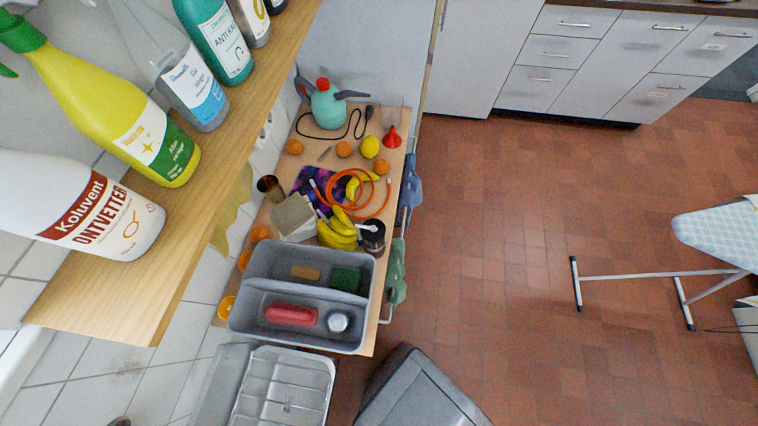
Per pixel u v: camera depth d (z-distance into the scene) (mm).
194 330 669
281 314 649
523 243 1755
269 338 599
